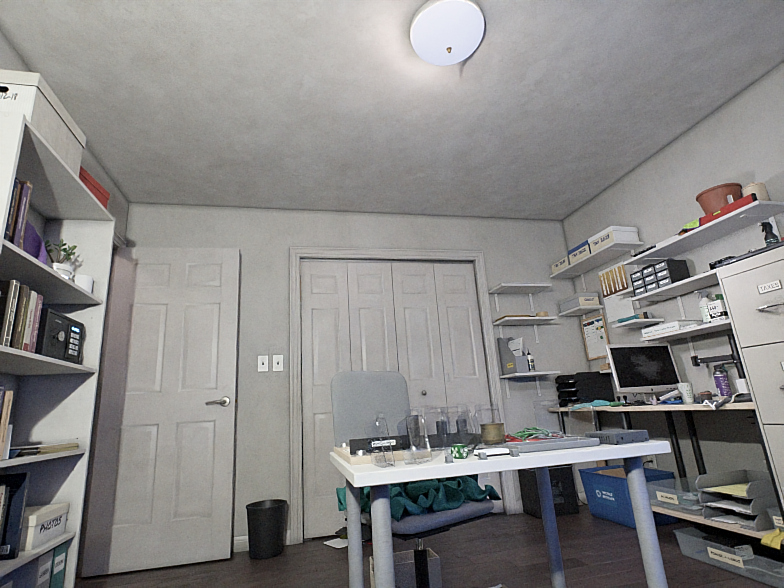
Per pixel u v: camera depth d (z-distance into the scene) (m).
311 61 2.041
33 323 1.514
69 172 1.704
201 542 2.591
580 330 3.789
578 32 1.981
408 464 0.902
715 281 2.548
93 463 2.632
